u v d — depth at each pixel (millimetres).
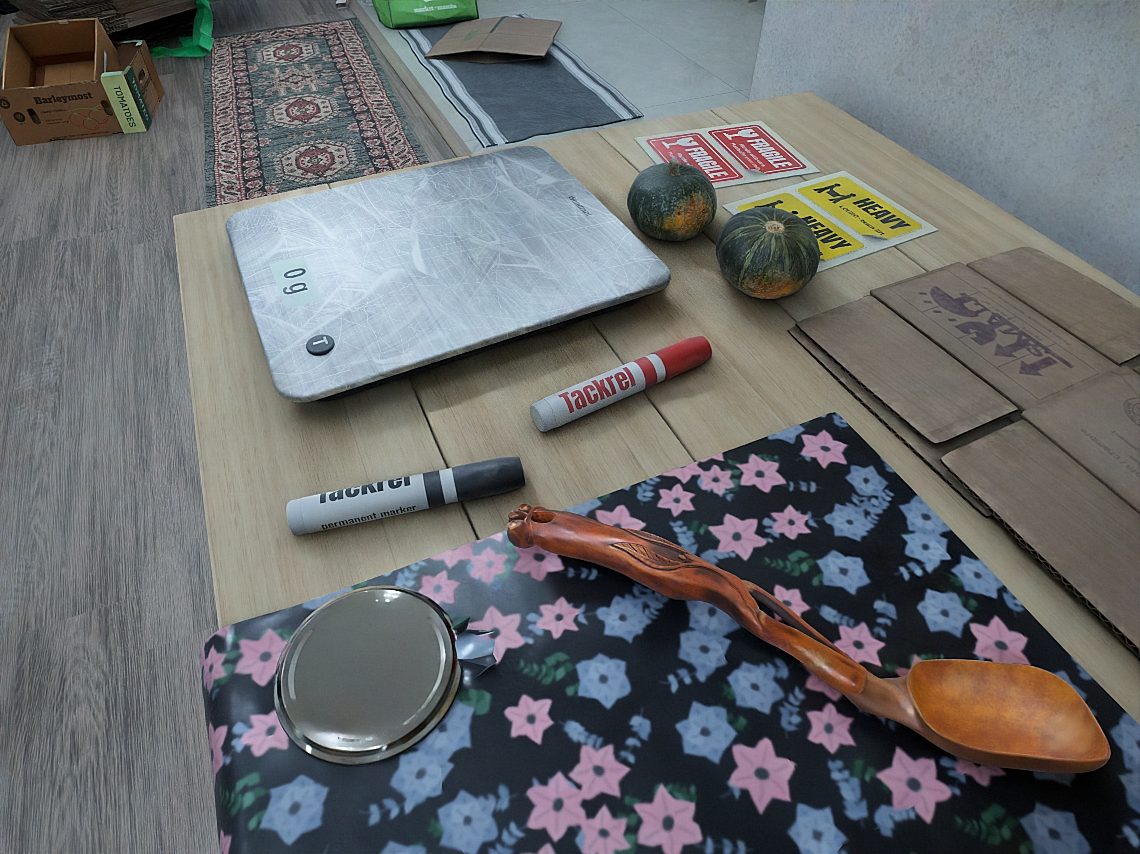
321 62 2842
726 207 623
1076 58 563
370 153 2297
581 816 291
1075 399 446
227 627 346
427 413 451
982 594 363
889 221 609
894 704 308
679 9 3337
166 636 1153
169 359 1617
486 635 346
